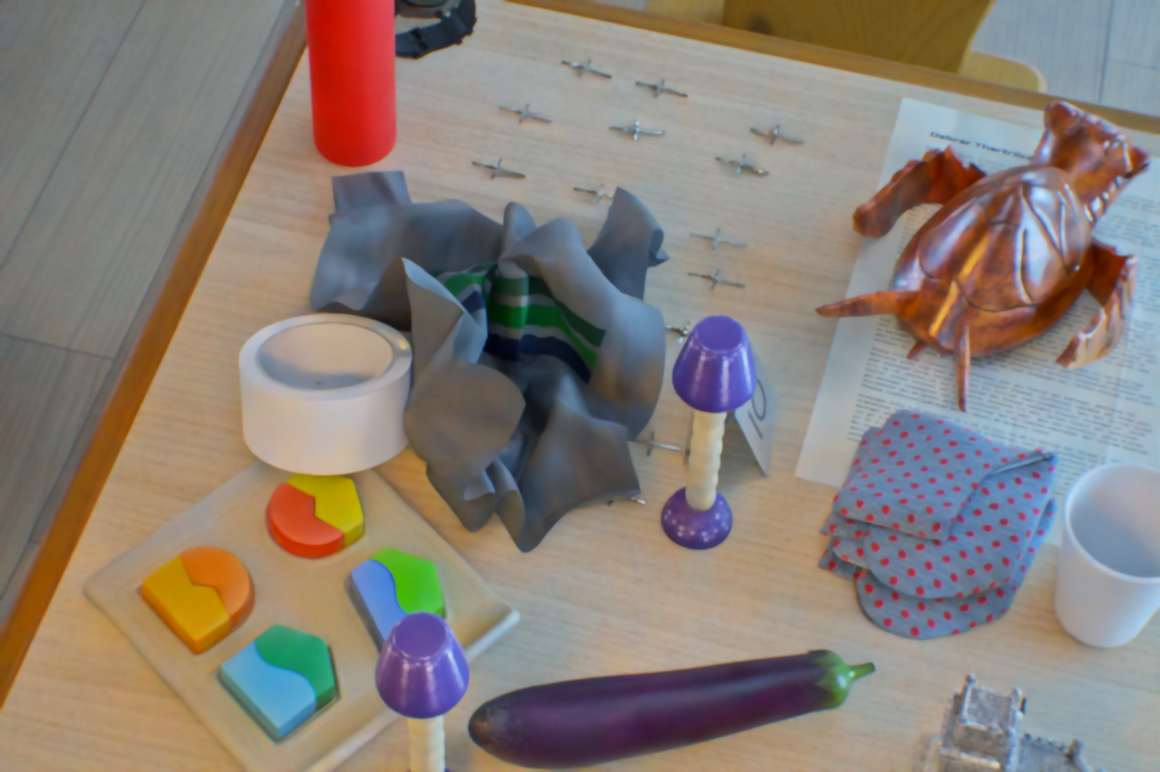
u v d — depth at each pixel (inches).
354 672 48.80
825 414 54.23
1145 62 105.79
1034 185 54.25
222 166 58.29
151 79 101.86
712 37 62.16
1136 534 50.46
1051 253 54.58
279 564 50.12
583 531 51.80
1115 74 105.18
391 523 51.03
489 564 51.11
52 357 91.75
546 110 60.09
